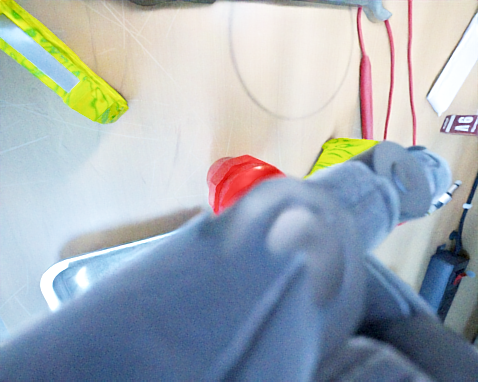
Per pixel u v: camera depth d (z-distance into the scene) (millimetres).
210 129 197
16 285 176
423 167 52
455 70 280
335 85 233
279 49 198
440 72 290
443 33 270
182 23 164
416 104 291
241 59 188
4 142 147
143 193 192
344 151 221
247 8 178
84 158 167
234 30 179
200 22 169
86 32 146
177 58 170
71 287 185
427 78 284
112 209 186
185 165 198
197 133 193
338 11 209
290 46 201
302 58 209
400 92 273
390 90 263
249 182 128
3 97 140
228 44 181
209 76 183
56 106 151
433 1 249
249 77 196
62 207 171
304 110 228
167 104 177
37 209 165
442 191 56
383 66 250
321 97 231
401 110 283
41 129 152
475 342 478
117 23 150
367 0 208
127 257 200
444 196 356
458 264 418
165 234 189
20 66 139
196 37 171
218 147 205
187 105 183
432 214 398
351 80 239
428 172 52
